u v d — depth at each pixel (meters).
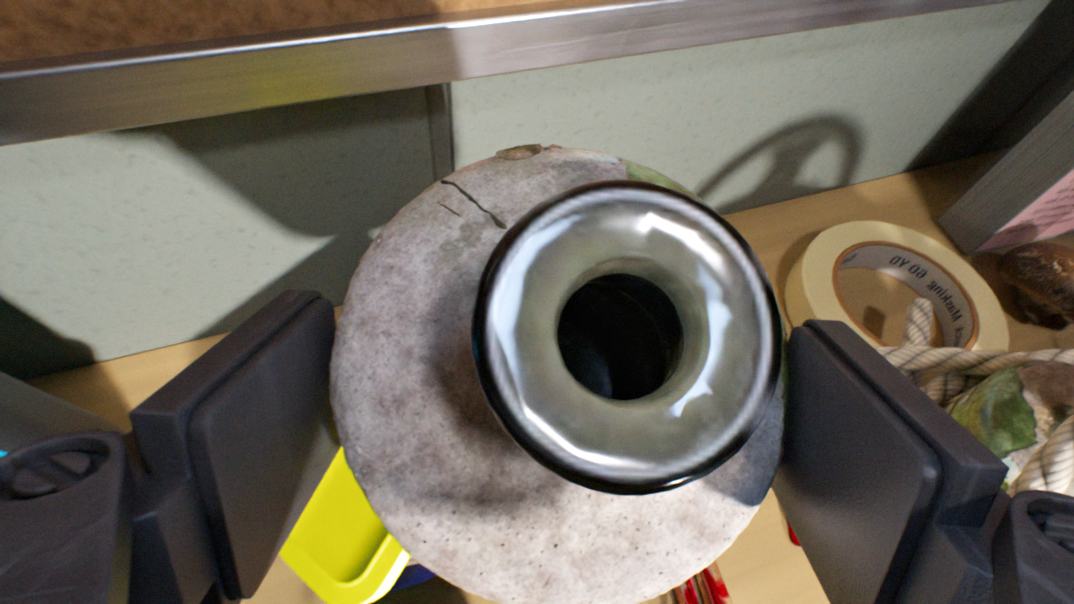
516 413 0.051
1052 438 0.179
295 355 0.082
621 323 0.163
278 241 0.249
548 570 0.084
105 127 0.164
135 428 0.060
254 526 0.073
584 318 0.168
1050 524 0.054
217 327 0.283
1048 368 0.220
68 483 0.054
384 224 0.264
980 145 0.412
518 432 0.051
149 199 0.209
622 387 0.164
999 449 0.203
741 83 0.269
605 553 0.084
